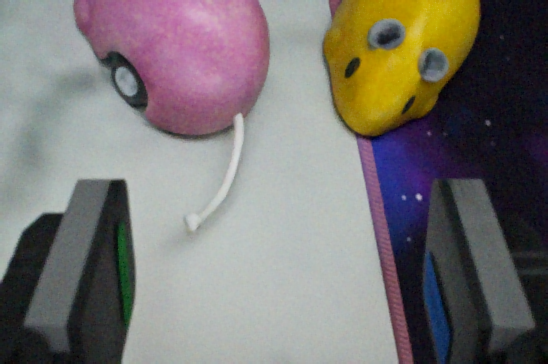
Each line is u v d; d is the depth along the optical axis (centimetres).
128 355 21.1
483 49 30.8
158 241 22.7
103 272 11.6
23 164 21.9
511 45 31.6
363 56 25.9
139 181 23.1
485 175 28.3
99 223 12.0
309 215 24.9
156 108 23.1
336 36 26.9
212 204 22.5
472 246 11.5
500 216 12.9
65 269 11.1
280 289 23.6
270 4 27.6
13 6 23.6
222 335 22.4
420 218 26.4
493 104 29.8
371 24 26.1
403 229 26.0
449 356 11.9
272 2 27.6
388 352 24.2
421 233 26.2
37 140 22.4
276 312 23.3
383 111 25.8
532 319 10.2
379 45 25.7
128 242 13.6
